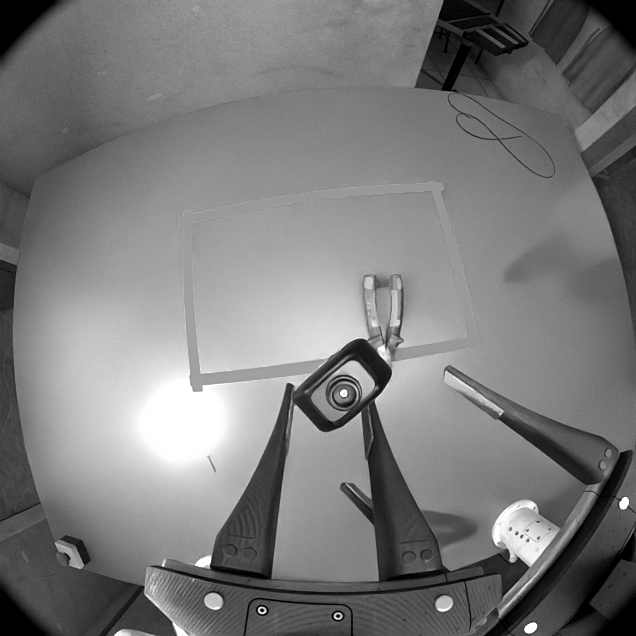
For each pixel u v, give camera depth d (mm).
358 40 529
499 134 582
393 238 542
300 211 547
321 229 543
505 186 562
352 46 550
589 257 548
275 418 504
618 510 66
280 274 532
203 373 511
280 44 522
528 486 487
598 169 1043
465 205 554
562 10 584
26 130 458
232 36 468
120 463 487
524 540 382
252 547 78
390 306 528
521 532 404
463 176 562
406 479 492
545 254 545
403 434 502
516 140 582
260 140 567
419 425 504
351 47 553
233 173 556
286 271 533
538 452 496
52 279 530
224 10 385
